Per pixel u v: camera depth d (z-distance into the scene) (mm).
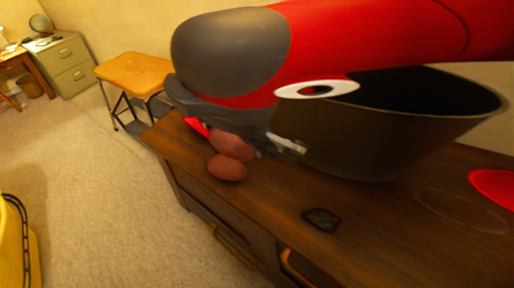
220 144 296
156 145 542
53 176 1009
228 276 542
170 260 604
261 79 137
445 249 262
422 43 108
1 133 1502
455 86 265
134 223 720
